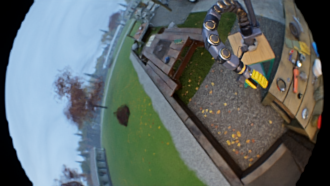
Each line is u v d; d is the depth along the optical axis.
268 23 0.625
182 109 1.743
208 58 1.754
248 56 0.553
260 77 0.190
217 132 1.358
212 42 0.233
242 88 1.154
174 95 2.204
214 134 1.390
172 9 3.514
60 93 8.848
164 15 4.069
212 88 1.603
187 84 2.112
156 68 2.498
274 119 0.652
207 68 1.749
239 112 1.138
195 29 1.576
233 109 1.227
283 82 0.275
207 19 0.235
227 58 0.226
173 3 3.614
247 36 0.423
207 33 0.238
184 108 1.808
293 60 0.173
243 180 0.572
